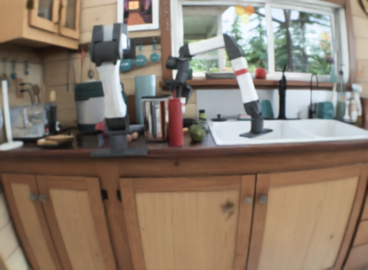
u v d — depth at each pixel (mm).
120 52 678
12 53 1097
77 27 1322
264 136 1385
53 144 987
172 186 968
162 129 1002
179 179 962
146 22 1381
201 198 986
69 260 1076
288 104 1490
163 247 1040
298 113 1501
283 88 1164
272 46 1481
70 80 1472
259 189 969
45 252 1074
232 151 906
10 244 991
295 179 961
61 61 1445
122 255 1071
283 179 961
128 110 1478
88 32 1408
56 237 1039
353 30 1354
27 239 1061
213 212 999
